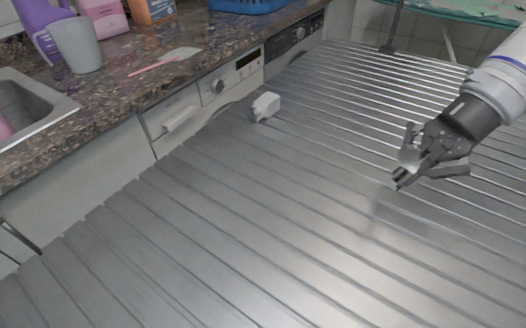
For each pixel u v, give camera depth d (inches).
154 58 29.47
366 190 20.85
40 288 15.97
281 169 22.82
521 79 13.10
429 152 16.76
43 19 27.44
